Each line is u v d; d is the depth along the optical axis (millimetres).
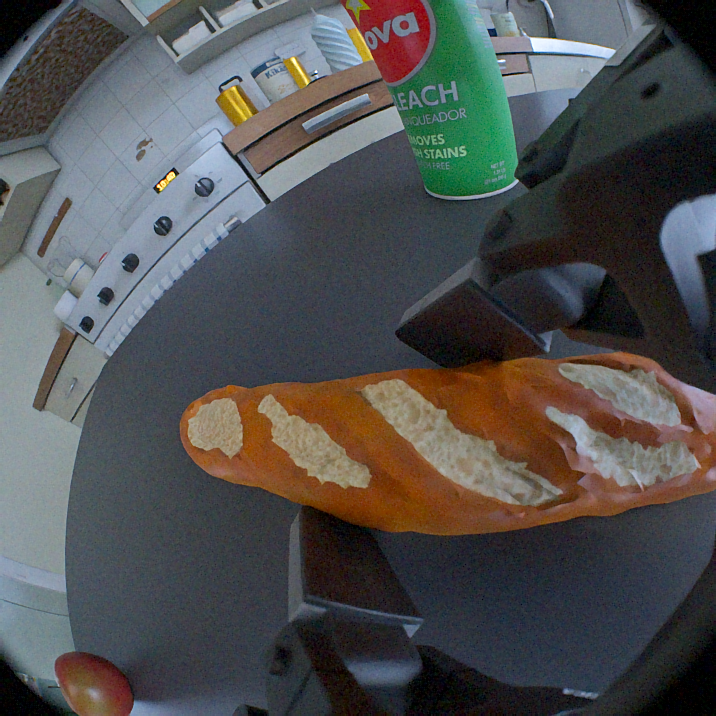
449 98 80
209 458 79
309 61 562
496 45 253
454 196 130
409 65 72
